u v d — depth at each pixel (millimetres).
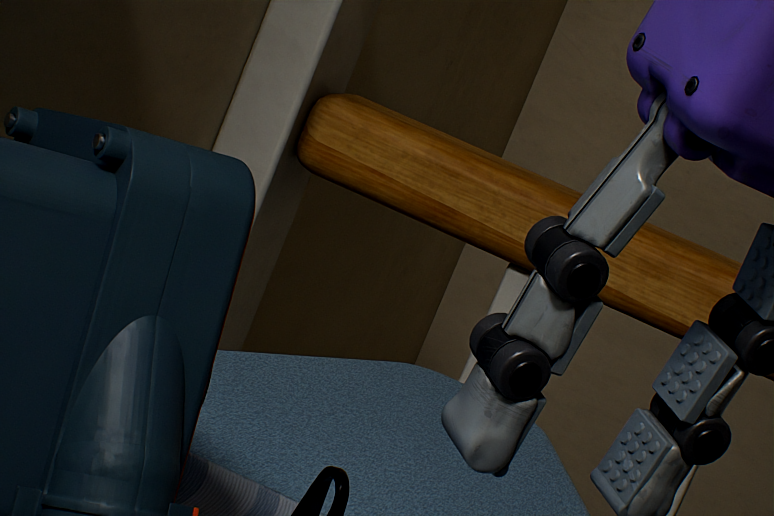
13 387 562
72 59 1009
